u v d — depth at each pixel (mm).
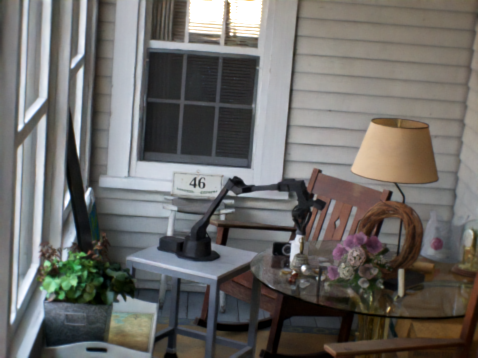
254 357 5937
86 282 4805
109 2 6979
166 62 7106
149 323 5377
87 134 7002
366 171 5122
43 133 5227
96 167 7202
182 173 7170
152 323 5380
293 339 6670
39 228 5320
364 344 4777
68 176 5529
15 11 3634
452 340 4903
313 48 7076
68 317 4872
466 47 7094
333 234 6628
